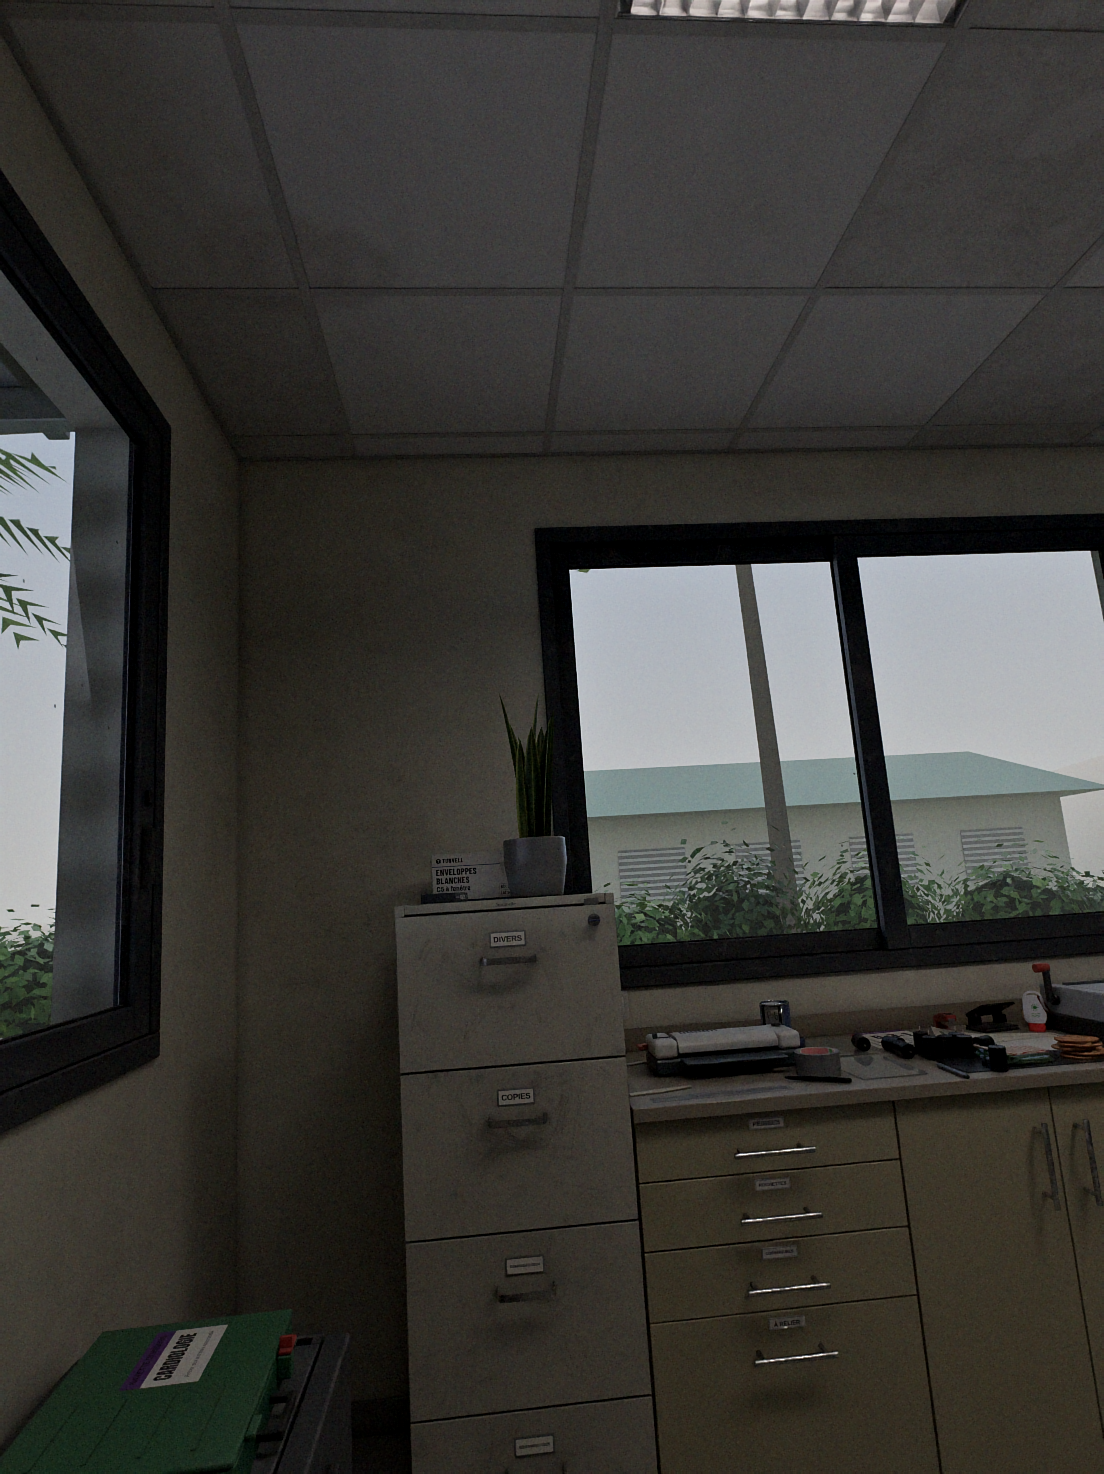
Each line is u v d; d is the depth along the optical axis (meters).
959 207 1.760
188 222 1.673
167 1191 1.730
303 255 1.777
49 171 1.432
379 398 2.294
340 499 2.567
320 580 2.515
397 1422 2.117
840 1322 1.684
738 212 1.736
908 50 1.417
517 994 1.724
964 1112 1.778
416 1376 1.582
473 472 2.618
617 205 1.699
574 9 1.316
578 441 2.577
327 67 1.382
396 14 1.305
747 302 2.007
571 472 2.643
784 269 1.906
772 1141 1.737
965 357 2.278
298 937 2.323
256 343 2.041
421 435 2.484
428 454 2.596
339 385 2.226
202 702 2.104
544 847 1.901
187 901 1.929
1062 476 2.778
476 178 1.613
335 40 1.340
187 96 1.416
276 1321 1.241
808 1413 1.649
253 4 1.280
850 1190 1.731
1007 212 1.782
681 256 1.847
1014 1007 2.413
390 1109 2.260
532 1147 1.672
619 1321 1.626
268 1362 1.129
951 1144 1.764
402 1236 2.205
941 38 1.397
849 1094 1.746
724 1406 1.640
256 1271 2.164
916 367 2.309
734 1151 1.728
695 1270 1.681
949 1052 1.968
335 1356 1.256
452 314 1.984
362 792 2.409
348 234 1.728
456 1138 1.664
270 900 2.335
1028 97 1.518
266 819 2.375
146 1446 0.966
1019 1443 1.668
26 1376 1.189
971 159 1.643
